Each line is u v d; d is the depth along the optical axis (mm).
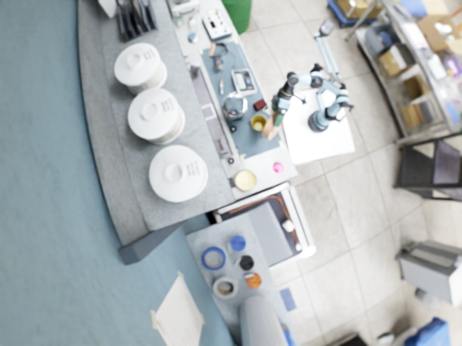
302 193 2220
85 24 448
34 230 204
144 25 528
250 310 801
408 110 2065
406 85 2212
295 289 2102
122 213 415
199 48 1369
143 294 403
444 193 1637
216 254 930
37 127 264
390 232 2245
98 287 281
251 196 1596
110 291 306
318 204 2219
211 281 914
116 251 385
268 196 1535
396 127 2398
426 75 1541
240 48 1388
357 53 2475
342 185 2260
